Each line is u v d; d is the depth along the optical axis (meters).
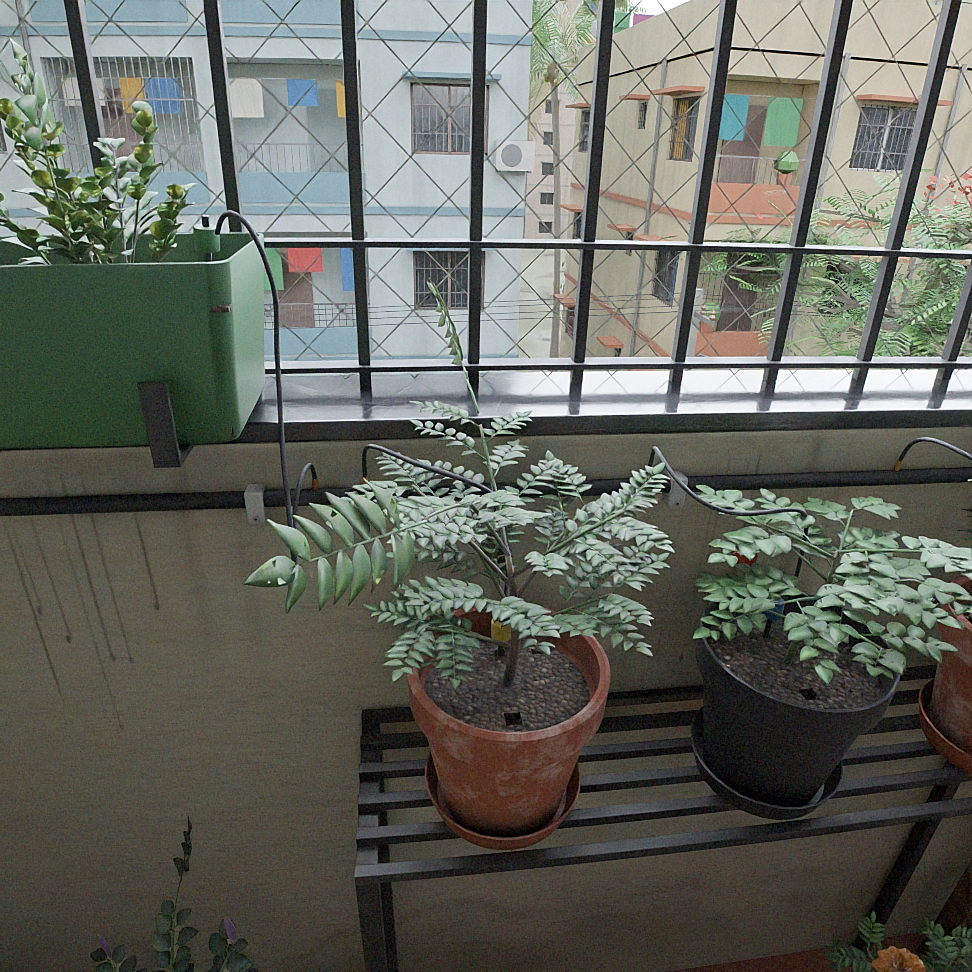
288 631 0.711
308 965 0.991
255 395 0.596
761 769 0.619
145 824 0.817
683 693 0.795
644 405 0.670
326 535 0.292
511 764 0.530
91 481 0.611
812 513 0.724
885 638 0.561
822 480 0.684
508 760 0.528
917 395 0.723
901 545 0.759
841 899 1.088
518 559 0.705
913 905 1.131
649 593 0.746
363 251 0.638
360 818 0.651
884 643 0.629
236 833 0.842
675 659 0.795
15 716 0.720
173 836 0.832
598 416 0.643
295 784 0.814
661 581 0.740
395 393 0.683
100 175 0.440
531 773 0.553
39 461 0.597
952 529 0.758
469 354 0.696
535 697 0.600
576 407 0.660
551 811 0.619
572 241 0.660
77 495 0.616
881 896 1.075
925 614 0.510
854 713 0.552
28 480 0.603
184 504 0.613
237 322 0.506
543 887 0.967
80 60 0.542
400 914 0.957
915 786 0.688
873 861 1.048
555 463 0.602
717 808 0.661
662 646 0.783
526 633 0.470
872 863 1.051
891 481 0.695
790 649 0.638
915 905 1.132
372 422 0.619
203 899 0.894
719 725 0.638
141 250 0.595
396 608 0.540
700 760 0.672
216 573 0.670
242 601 0.688
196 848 0.846
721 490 0.677
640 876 0.984
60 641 0.684
